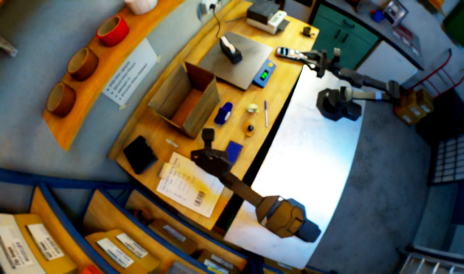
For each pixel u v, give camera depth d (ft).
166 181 2.675
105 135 2.428
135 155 2.634
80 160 2.082
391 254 4.208
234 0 3.512
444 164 4.104
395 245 4.297
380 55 4.064
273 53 3.234
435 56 3.275
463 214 3.129
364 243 4.546
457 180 2.946
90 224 2.280
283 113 5.949
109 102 2.219
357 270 4.254
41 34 0.845
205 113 2.690
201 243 3.364
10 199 0.913
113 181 3.101
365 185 5.134
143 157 2.621
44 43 0.928
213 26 3.484
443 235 3.782
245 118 2.906
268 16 2.971
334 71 2.192
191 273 1.974
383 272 4.013
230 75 2.924
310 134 3.020
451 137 3.813
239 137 2.829
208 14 3.167
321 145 2.959
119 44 1.354
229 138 2.831
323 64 2.252
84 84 1.262
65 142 1.123
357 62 4.970
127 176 3.530
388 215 4.719
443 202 4.354
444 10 1.739
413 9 2.763
